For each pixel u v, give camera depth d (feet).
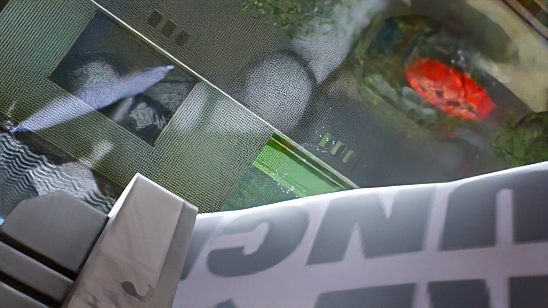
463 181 0.245
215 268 0.252
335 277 0.221
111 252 0.164
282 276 0.233
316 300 0.214
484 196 0.230
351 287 0.213
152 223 0.188
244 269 0.245
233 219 0.279
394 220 0.236
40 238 0.175
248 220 0.273
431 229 0.224
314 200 0.271
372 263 0.219
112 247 0.166
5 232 0.169
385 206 0.247
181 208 0.205
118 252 0.166
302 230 0.252
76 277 0.172
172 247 0.183
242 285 0.237
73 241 0.182
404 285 0.204
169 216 0.197
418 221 0.231
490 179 0.239
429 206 0.237
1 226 0.170
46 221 0.183
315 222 0.254
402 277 0.208
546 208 0.213
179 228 0.194
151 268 0.169
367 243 0.230
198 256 0.263
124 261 0.165
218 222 0.281
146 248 0.175
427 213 0.233
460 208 0.229
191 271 0.256
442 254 0.211
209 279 0.248
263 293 0.229
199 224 0.285
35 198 0.188
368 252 0.225
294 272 0.232
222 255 0.257
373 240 0.230
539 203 0.216
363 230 0.238
